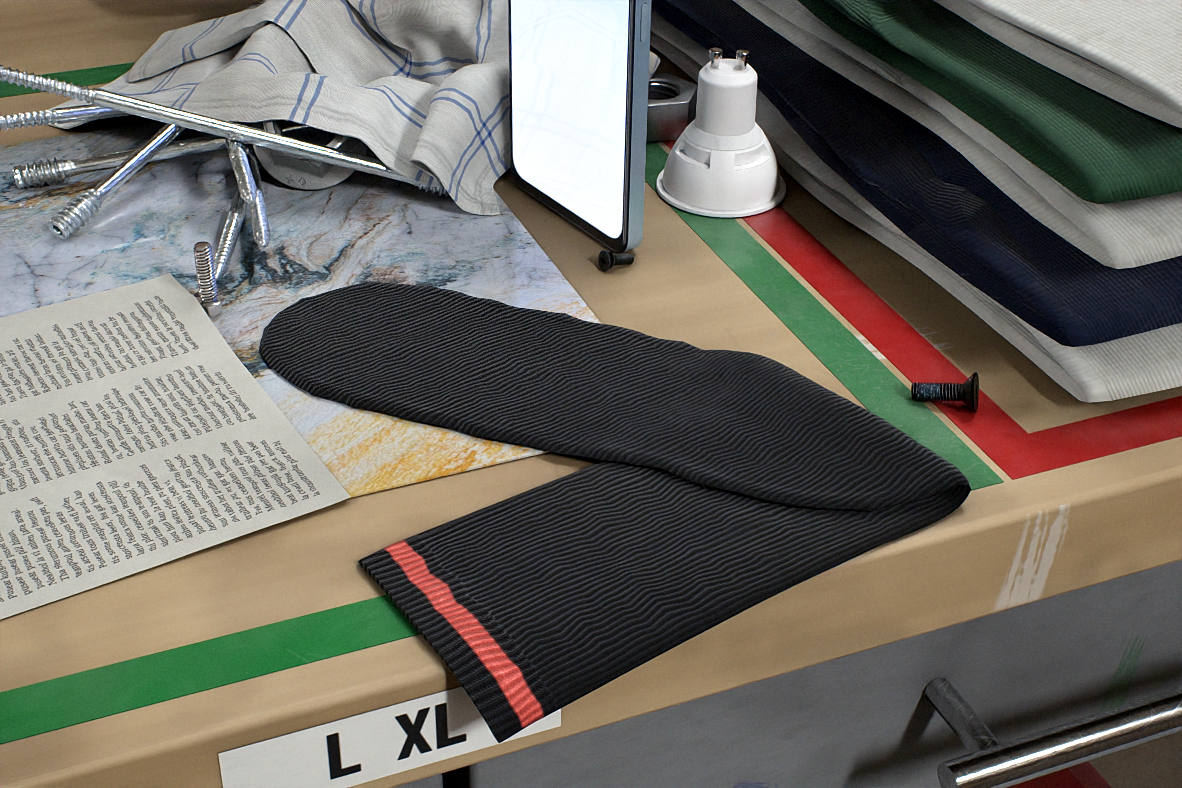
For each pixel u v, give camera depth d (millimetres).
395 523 484
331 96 633
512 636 441
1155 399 541
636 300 588
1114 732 563
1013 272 540
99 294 583
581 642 441
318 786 438
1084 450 517
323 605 454
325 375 539
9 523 479
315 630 446
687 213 641
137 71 722
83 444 511
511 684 431
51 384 537
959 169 594
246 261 605
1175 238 517
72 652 438
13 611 450
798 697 559
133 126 695
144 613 451
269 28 673
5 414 523
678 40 745
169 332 562
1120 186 501
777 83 659
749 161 639
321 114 629
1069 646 602
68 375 541
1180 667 636
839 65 643
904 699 581
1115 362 535
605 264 602
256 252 610
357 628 447
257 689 428
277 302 582
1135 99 515
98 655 437
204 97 644
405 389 533
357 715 430
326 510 488
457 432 519
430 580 458
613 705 466
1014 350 564
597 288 595
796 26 671
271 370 546
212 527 479
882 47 602
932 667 578
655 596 454
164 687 428
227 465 503
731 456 501
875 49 602
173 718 419
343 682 430
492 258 609
